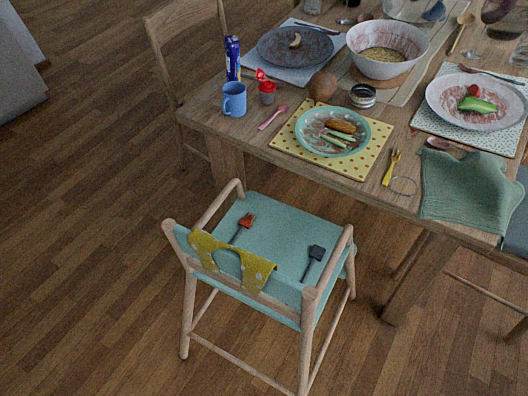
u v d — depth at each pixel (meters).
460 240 0.853
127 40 2.821
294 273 0.982
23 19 2.982
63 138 2.158
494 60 1.241
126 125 2.222
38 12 3.058
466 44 1.307
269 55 1.268
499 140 1.005
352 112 1.058
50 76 2.538
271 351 1.403
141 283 1.585
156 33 1.428
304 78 1.201
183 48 2.744
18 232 1.759
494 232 0.826
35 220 1.800
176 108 1.639
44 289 1.578
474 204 0.877
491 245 0.815
